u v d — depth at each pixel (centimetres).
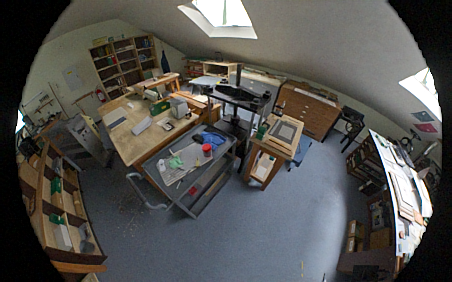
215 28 213.8
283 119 131.7
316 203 145.7
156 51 306.8
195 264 96.3
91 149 130.7
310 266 91.5
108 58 193.2
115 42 198.7
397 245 34.7
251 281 86.3
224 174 161.0
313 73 208.8
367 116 199.8
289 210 140.8
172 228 120.1
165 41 300.3
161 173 83.3
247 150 159.3
